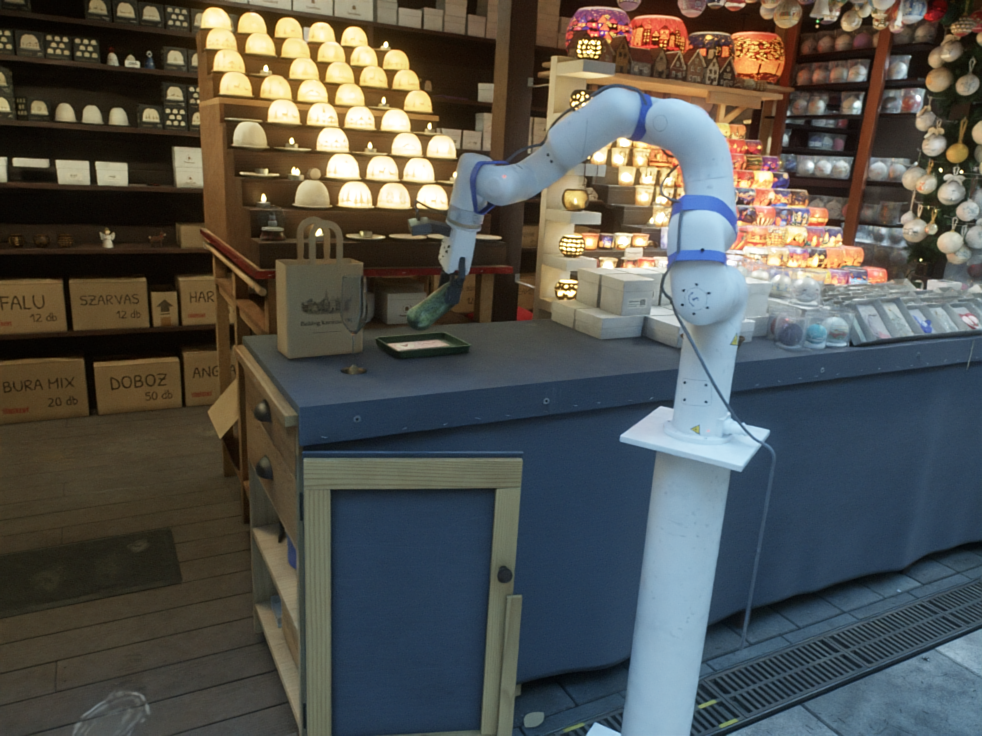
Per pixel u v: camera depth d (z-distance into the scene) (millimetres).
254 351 1803
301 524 1546
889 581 2690
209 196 2793
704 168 1249
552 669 1981
